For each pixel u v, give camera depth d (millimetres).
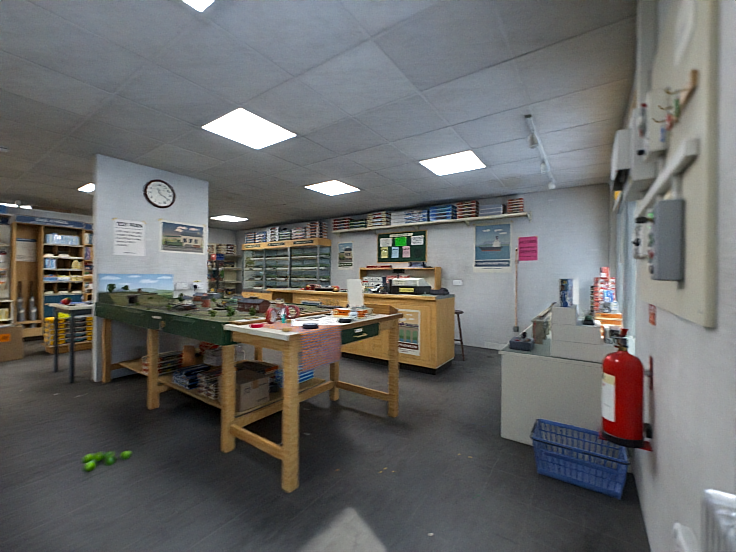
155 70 1990
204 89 2185
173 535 1396
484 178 4114
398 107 2404
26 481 1751
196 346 4233
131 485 1725
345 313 2310
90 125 2732
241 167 3759
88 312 3439
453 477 1815
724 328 641
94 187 3401
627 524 1478
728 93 634
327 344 1854
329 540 1376
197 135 2912
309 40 1726
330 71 1986
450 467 1910
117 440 2191
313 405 2808
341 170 3846
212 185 4531
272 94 2243
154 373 2710
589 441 1928
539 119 2569
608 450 1873
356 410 2710
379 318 2325
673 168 845
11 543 1348
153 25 1630
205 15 1561
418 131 2798
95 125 2731
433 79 2058
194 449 2085
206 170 3884
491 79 2054
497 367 4036
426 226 5736
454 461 1972
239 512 1534
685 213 836
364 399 2954
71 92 2237
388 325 2501
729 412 614
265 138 2963
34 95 2279
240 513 1528
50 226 5619
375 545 1352
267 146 3141
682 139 871
